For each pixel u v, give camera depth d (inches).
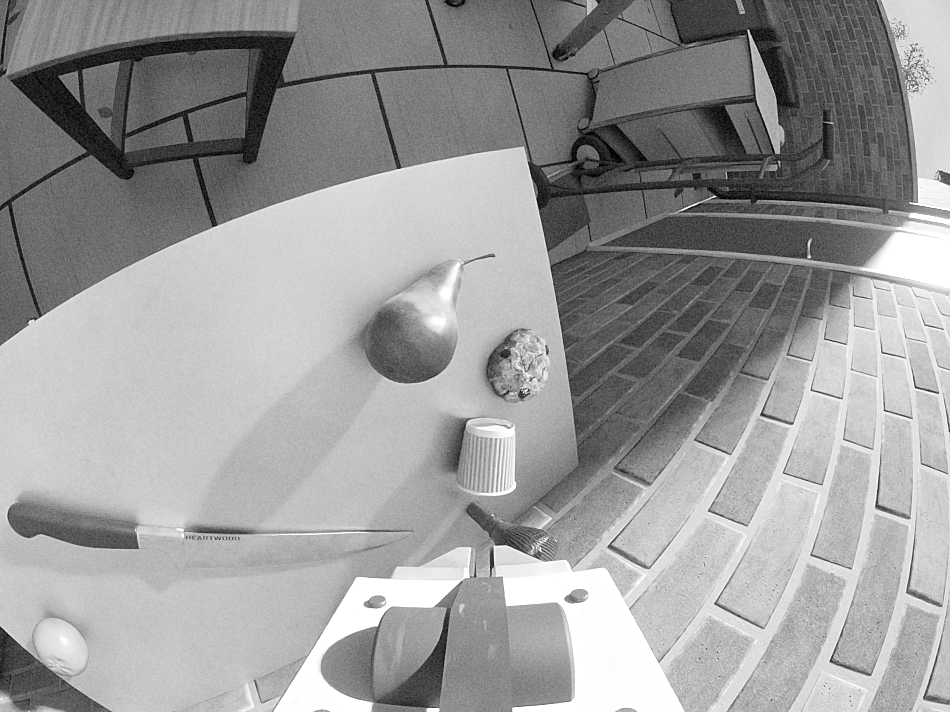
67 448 6.63
